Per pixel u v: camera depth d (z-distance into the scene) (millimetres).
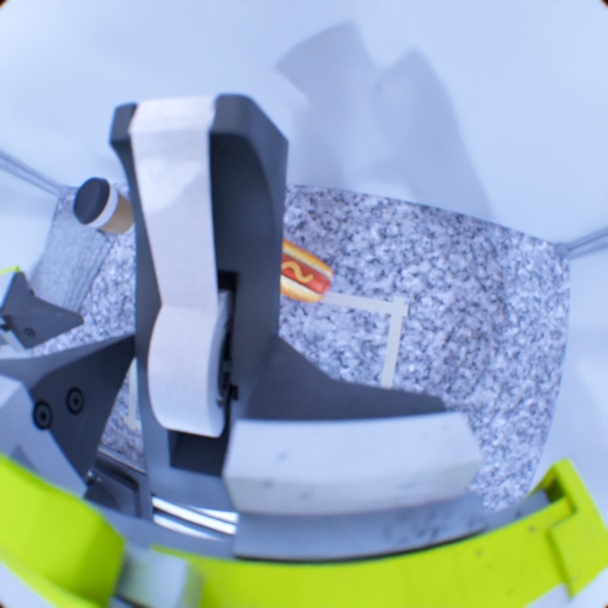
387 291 357
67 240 389
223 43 142
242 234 91
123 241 393
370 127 229
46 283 387
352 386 60
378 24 114
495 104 150
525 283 341
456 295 349
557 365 325
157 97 202
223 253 95
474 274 349
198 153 58
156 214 69
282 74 176
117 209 324
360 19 112
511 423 327
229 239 92
